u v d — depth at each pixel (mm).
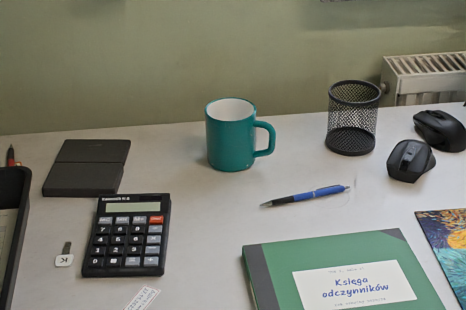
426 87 1292
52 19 1267
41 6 1252
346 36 1356
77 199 1029
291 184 1053
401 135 1171
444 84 1294
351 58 1382
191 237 949
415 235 945
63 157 1098
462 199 1013
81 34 1288
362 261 878
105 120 1388
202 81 1369
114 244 914
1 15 1252
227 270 891
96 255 896
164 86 1364
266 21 1319
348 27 1346
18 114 1358
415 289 834
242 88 1388
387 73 1331
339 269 866
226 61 1353
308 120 1220
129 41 1307
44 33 1279
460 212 981
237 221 977
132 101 1373
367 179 1061
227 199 1022
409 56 1347
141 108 1383
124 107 1378
